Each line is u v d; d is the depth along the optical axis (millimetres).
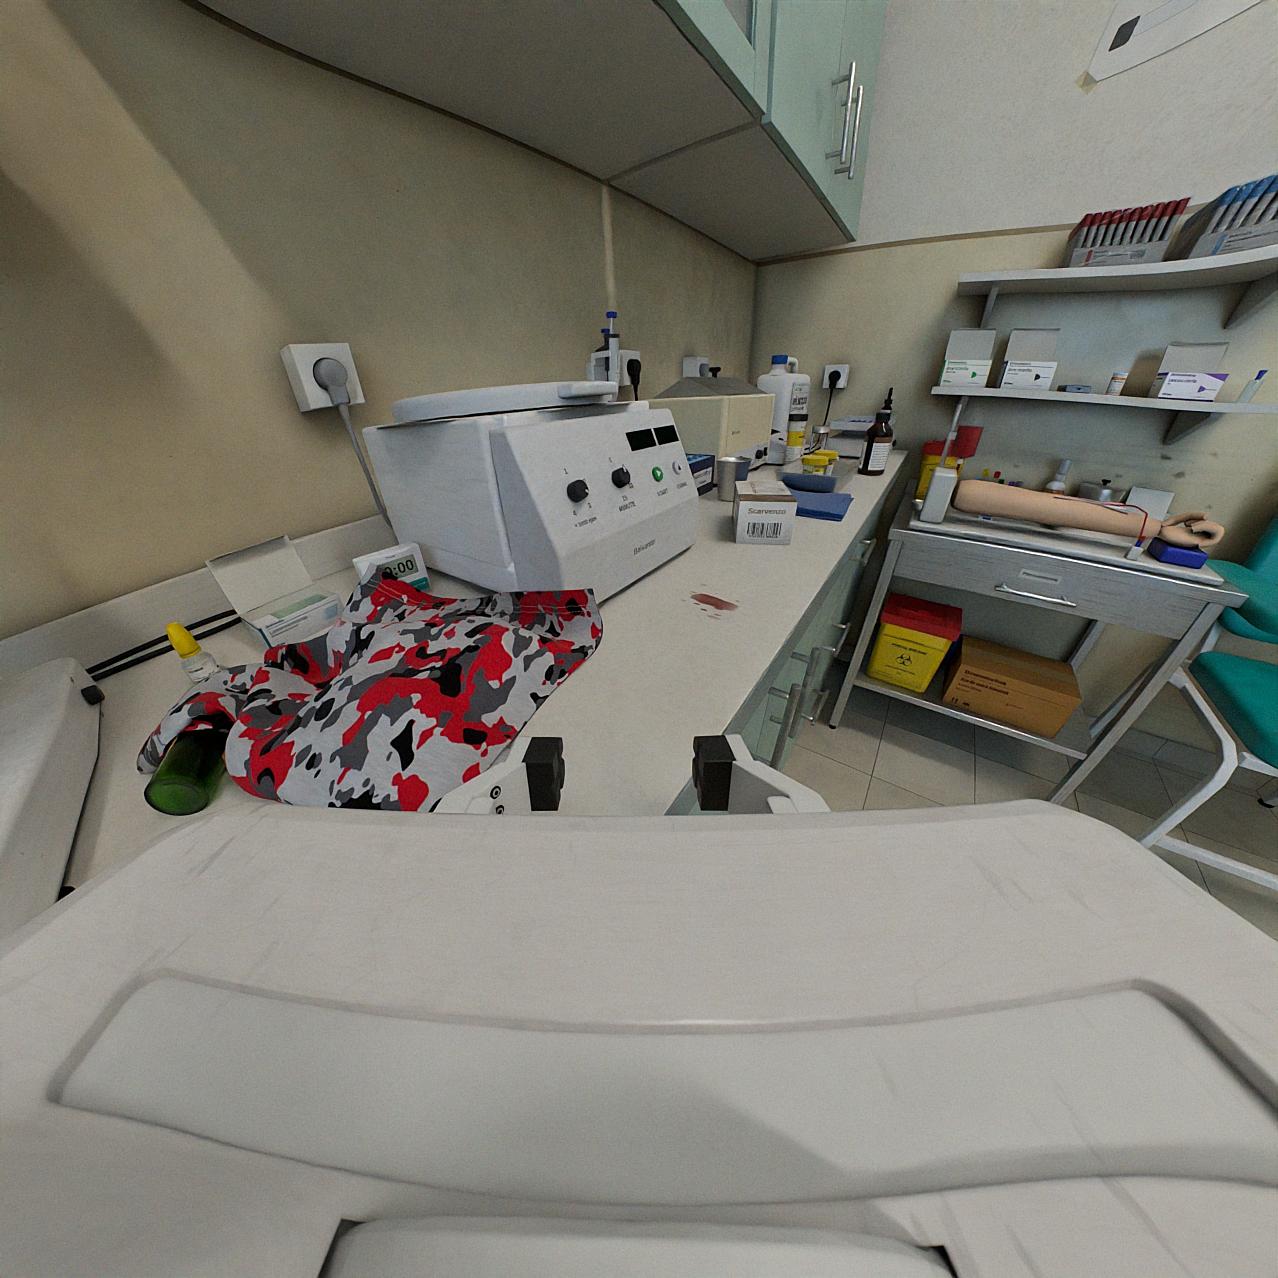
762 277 1281
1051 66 695
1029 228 842
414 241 505
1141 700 805
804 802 89
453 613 414
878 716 1450
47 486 318
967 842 65
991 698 1061
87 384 319
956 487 931
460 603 434
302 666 324
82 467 335
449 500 395
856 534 560
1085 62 670
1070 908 50
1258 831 887
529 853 69
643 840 71
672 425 461
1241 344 709
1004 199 843
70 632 351
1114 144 695
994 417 1083
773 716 617
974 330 970
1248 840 872
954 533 926
